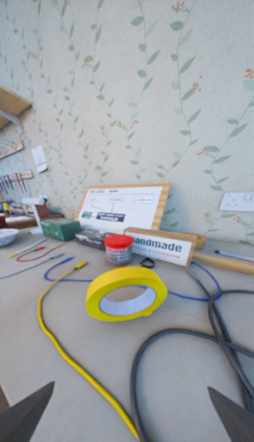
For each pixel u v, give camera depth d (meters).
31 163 0.942
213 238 0.499
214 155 0.403
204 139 0.400
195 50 0.340
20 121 0.820
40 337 0.155
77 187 0.787
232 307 0.195
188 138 0.419
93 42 0.451
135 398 0.105
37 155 0.865
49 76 0.590
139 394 0.110
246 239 0.445
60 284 0.248
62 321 0.175
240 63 0.312
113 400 0.105
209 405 0.104
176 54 0.361
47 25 0.508
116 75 0.454
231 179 0.404
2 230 0.494
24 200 0.585
